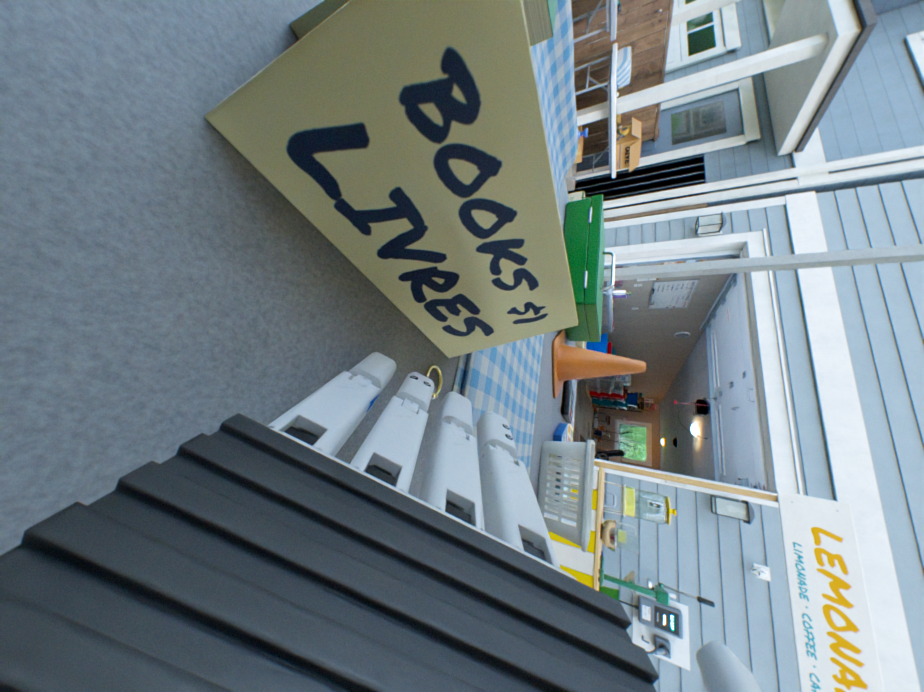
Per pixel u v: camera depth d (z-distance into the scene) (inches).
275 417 4.38
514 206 4.66
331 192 4.35
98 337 2.87
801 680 54.93
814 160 139.37
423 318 7.05
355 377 4.32
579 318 28.90
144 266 3.13
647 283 207.28
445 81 3.32
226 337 3.80
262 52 4.08
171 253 3.32
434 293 6.32
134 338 3.08
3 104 2.40
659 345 294.76
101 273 2.87
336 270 5.25
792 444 110.05
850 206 128.44
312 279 4.84
